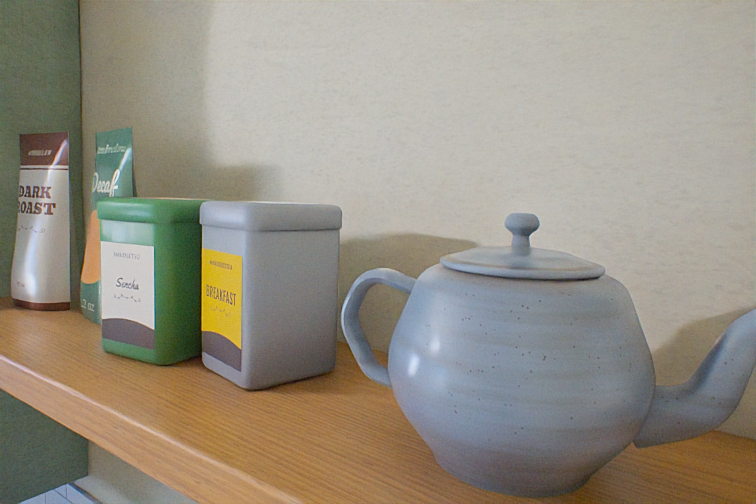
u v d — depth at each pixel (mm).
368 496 247
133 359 435
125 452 327
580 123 374
